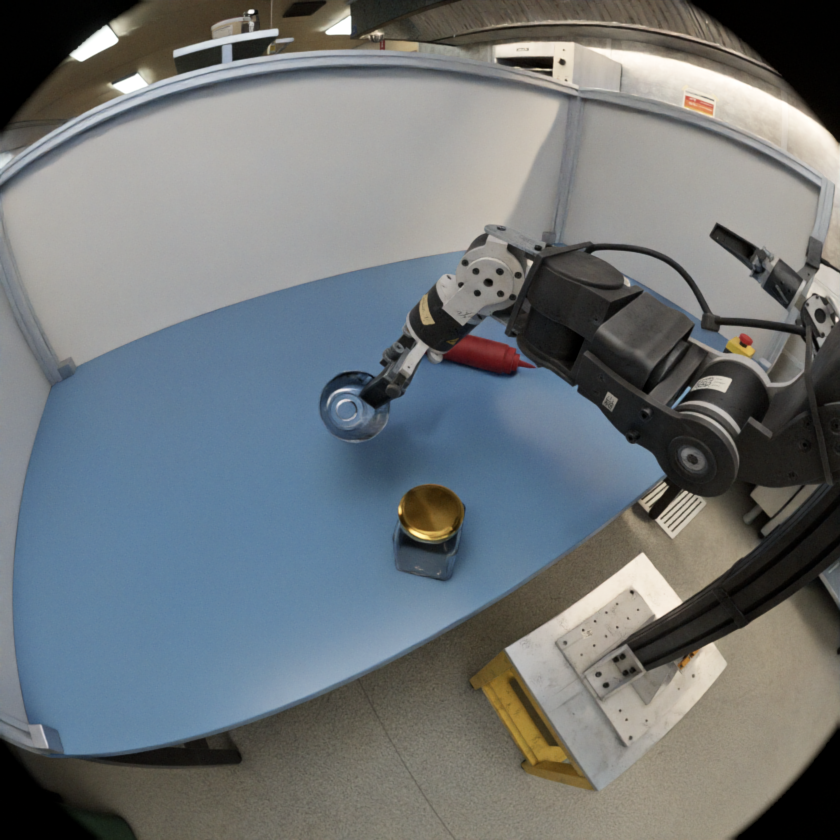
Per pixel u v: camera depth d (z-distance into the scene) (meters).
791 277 0.299
